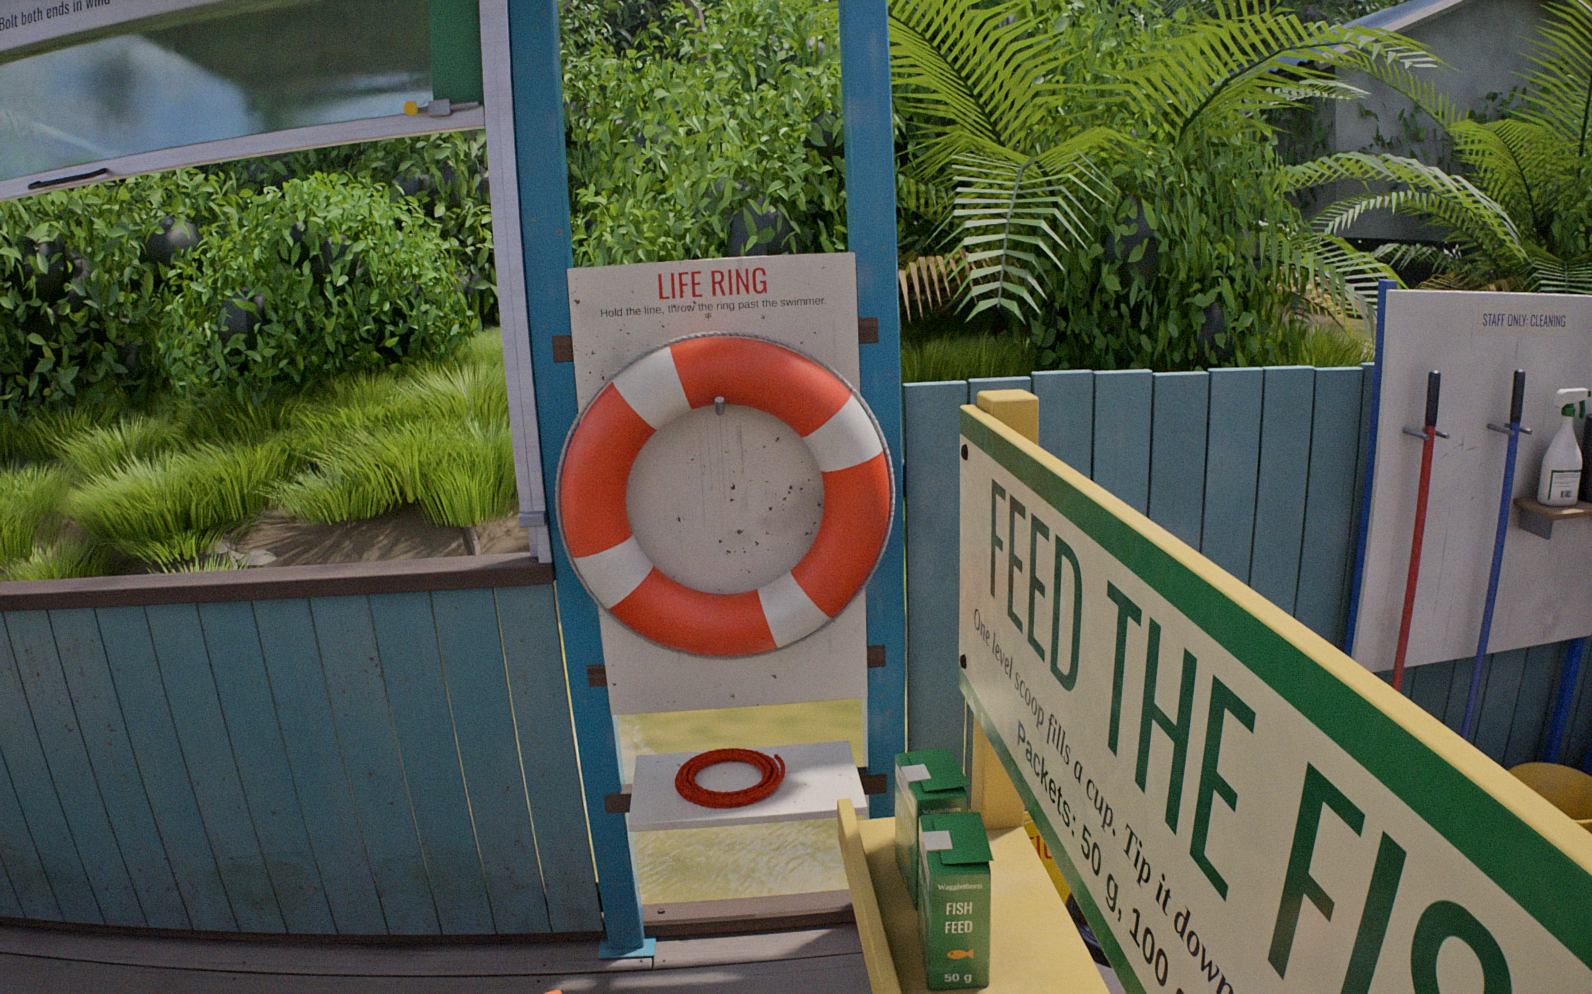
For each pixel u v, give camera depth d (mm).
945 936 575
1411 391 1905
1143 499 1999
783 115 7294
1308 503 2036
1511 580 2052
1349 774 255
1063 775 515
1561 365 1922
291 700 1926
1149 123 6329
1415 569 1946
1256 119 7272
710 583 1915
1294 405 1975
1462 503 1985
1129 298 6781
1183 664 365
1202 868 349
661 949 2150
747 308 1786
